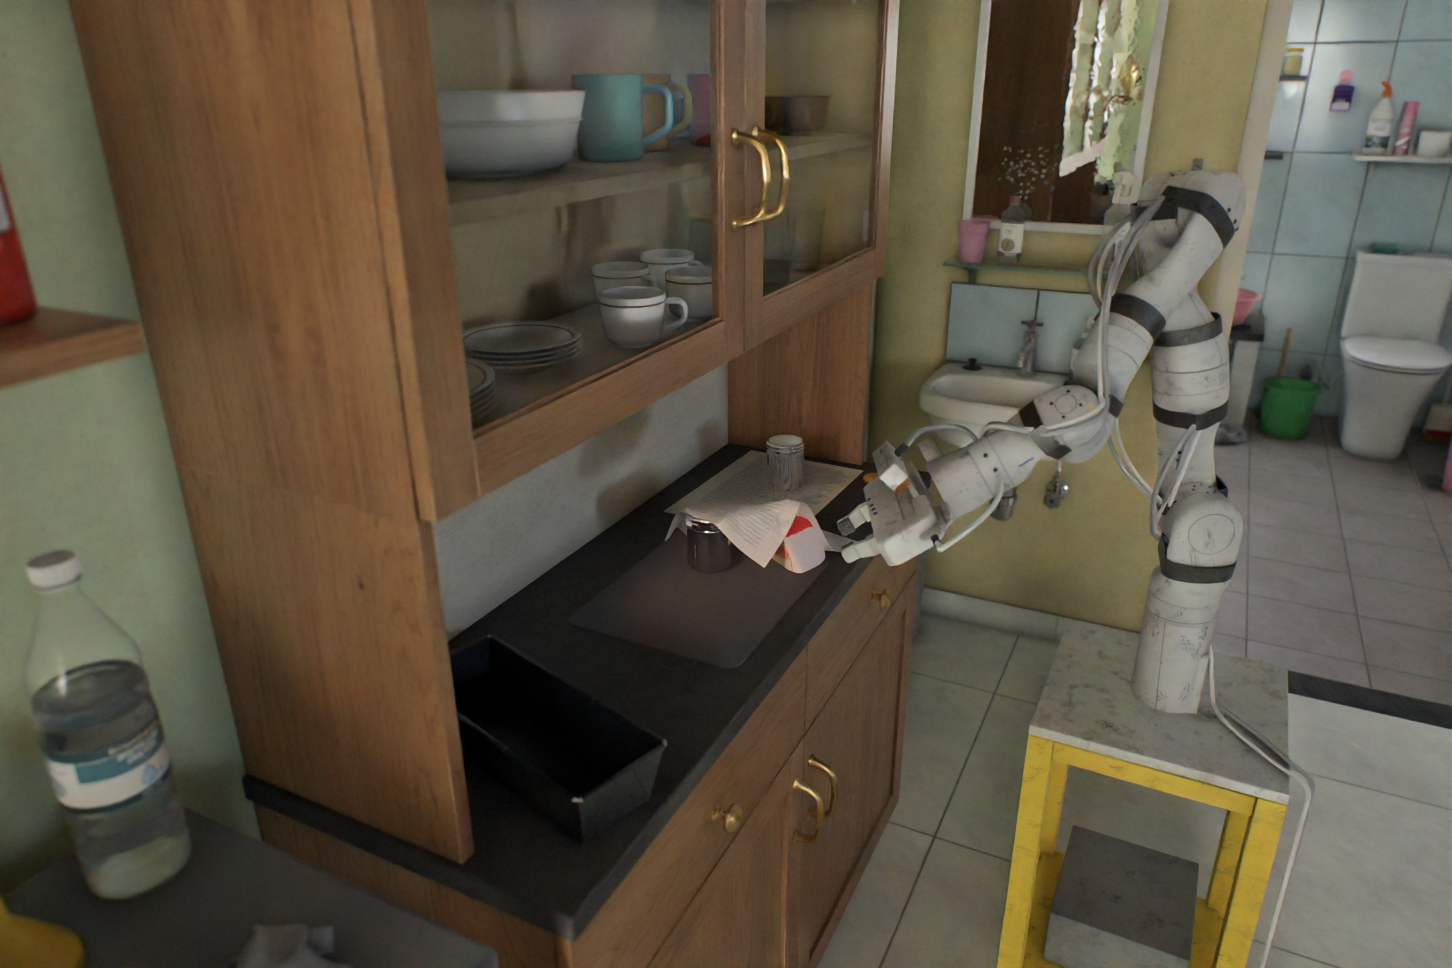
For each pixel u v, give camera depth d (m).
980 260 2.545
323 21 0.675
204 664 0.999
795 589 1.431
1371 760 2.376
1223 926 1.375
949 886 2.021
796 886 1.541
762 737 1.286
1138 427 2.581
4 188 0.623
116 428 0.877
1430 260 4.177
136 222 0.837
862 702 1.752
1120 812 2.218
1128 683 1.486
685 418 1.824
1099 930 1.519
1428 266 4.188
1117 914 1.546
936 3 2.455
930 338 2.754
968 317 2.678
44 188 0.791
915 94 2.551
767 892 1.440
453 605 1.312
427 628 0.845
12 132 0.764
